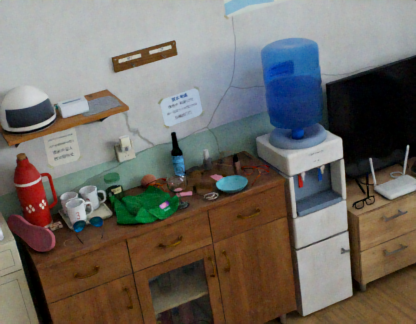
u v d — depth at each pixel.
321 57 3.810
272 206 3.528
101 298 3.331
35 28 3.187
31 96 3.057
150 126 3.565
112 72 3.394
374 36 3.894
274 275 3.682
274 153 3.599
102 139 3.490
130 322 3.439
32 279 3.550
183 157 3.696
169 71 3.504
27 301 3.267
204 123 3.675
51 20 3.202
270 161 3.668
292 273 3.723
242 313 3.686
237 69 3.642
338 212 3.733
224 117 3.708
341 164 3.634
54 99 3.330
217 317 3.632
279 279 3.704
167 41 3.447
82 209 3.358
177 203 3.393
